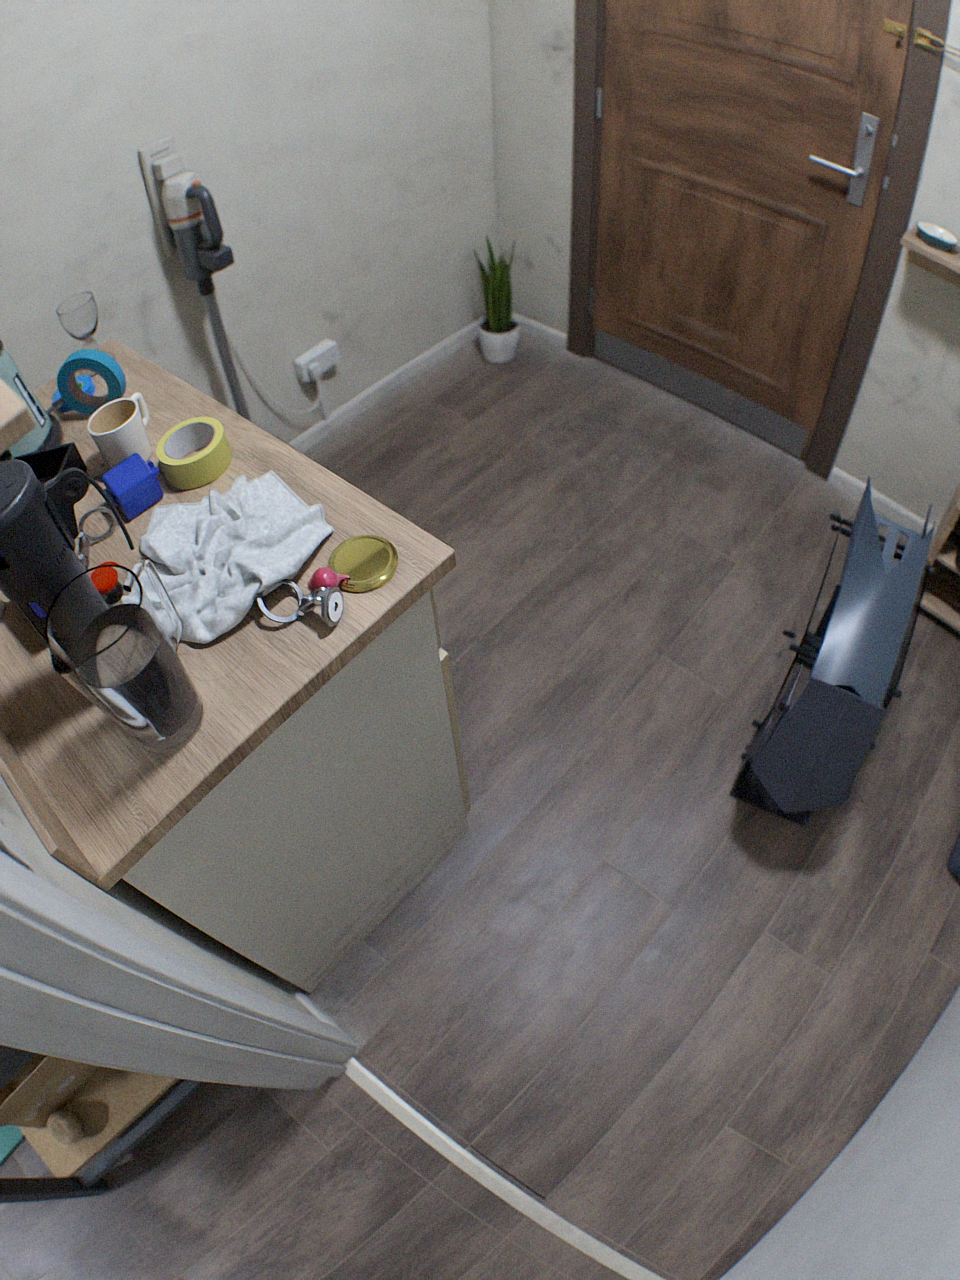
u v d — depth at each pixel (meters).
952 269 1.325
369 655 0.887
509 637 1.895
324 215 1.832
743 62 1.402
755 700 1.768
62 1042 0.482
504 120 2.028
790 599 1.943
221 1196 1.108
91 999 0.492
